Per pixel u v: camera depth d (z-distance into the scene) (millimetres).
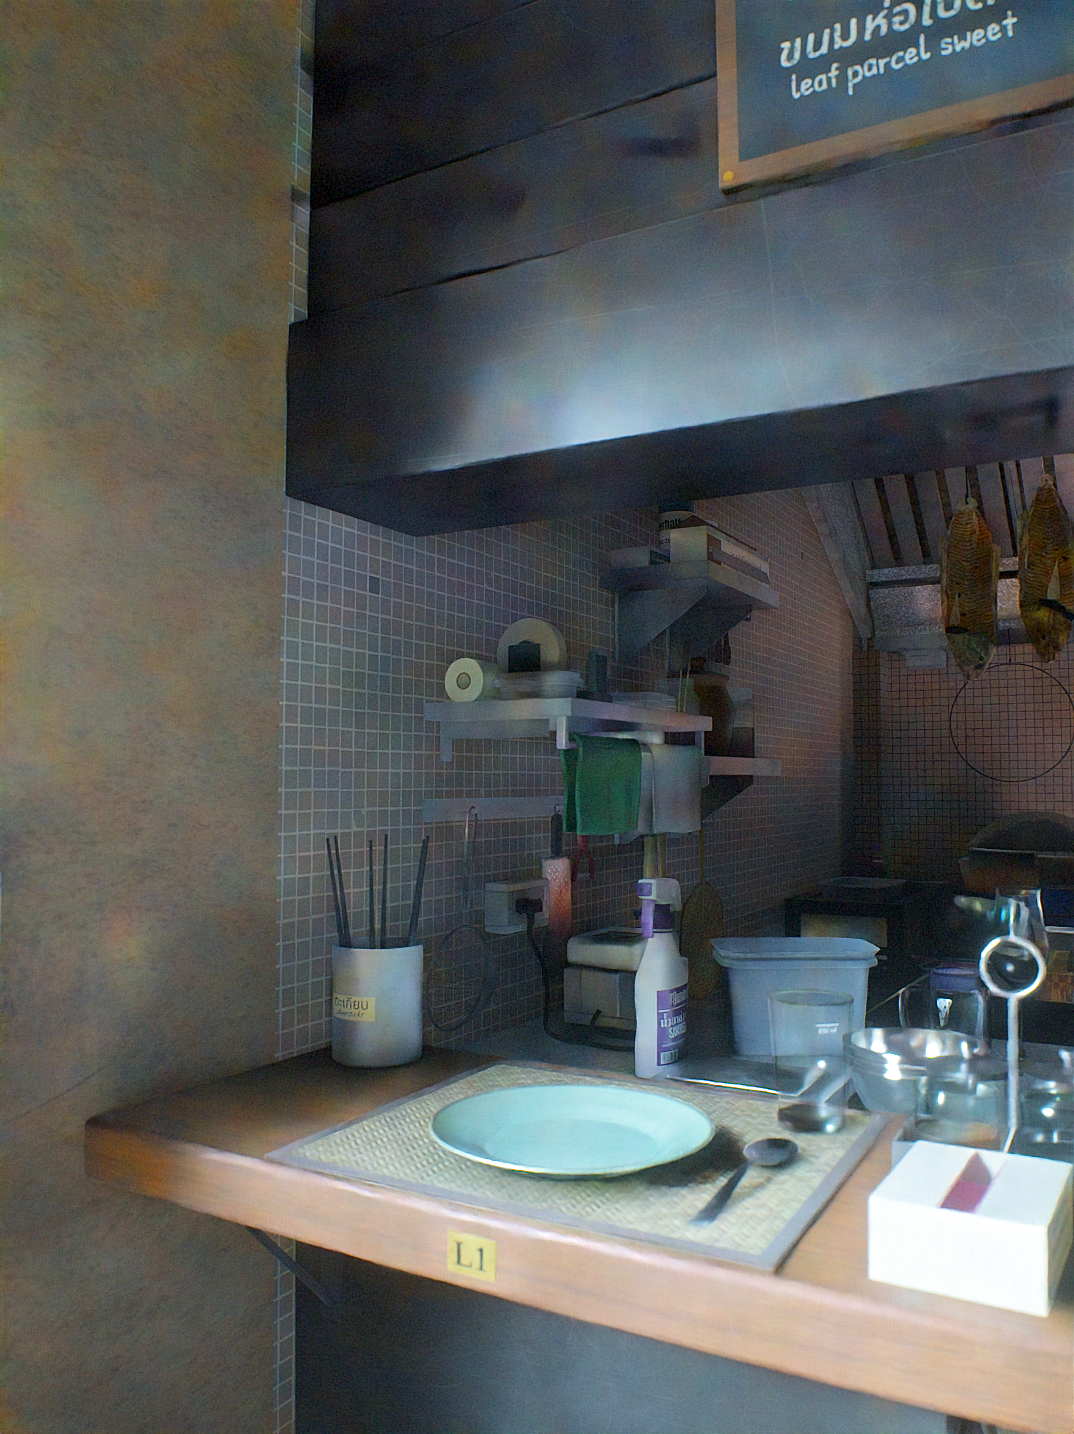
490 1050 1480
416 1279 1130
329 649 1301
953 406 932
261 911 1192
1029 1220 632
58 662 982
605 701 1485
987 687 3292
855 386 924
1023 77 879
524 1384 1061
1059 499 2758
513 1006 1632
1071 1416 580
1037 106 874
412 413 1156
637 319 1030
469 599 1563
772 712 2713
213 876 1134
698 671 1978
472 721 1477
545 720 1421
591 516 1898
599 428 1044
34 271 969
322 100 1288
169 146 1107
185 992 1097
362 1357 1159
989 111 892
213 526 1148
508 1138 917
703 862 2203
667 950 1355
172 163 1110
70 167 1003
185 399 1119
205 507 1139
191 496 1123
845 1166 861
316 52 1298
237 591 1176
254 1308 1161
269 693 1213
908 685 3408
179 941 1093
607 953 1600
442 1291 1114
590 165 1099
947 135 917
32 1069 946
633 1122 949
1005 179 871
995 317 870
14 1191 926
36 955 954
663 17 1067
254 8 1216
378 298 1227
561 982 1760
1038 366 852
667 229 1019
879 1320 634
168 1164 928
